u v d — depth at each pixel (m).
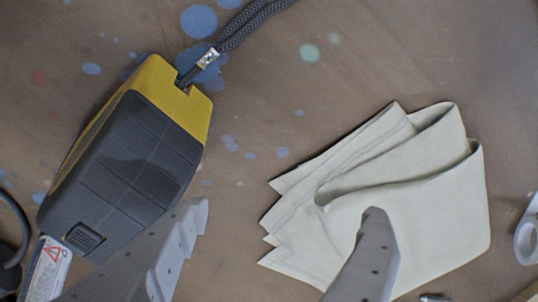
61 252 0.203
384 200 0.182
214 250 0.234
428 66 0.159
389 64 0.159
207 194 0.204
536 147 0.189
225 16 0.145
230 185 0.200
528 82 0.162
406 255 0.212
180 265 0.109
